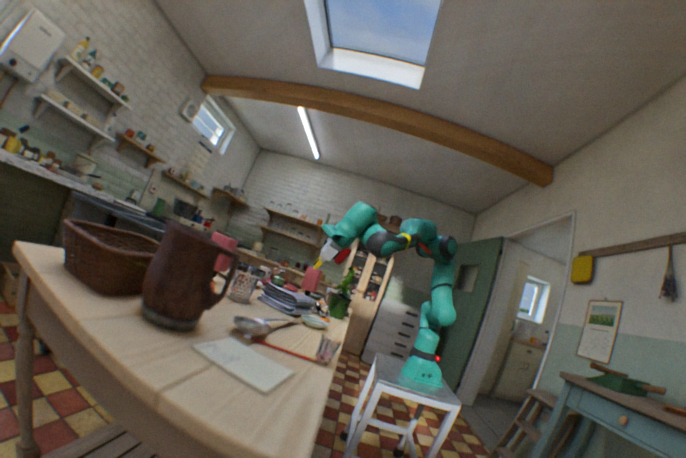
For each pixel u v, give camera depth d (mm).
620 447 512
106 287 329
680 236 552
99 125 1260
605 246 1072
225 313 572
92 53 955
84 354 246
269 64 1934
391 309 2979
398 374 1036
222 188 3454
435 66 1448
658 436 293
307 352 533
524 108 1428
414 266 3589
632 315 755
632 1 401
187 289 359
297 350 522
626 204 942
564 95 1130
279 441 214
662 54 481
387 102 2026
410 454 987
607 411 521
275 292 869
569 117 1261
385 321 2964
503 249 2492
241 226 3870
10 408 340
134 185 1955
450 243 1019
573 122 1276
